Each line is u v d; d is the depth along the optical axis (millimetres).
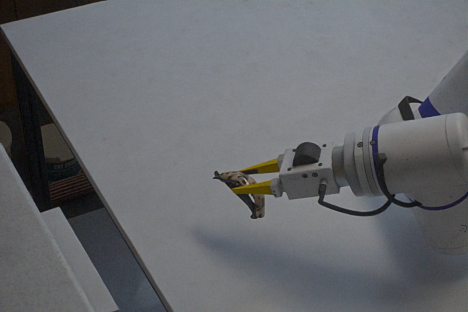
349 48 1801
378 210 1232
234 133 1579
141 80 1693
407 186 1203
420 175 1184
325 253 1363
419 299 1298
